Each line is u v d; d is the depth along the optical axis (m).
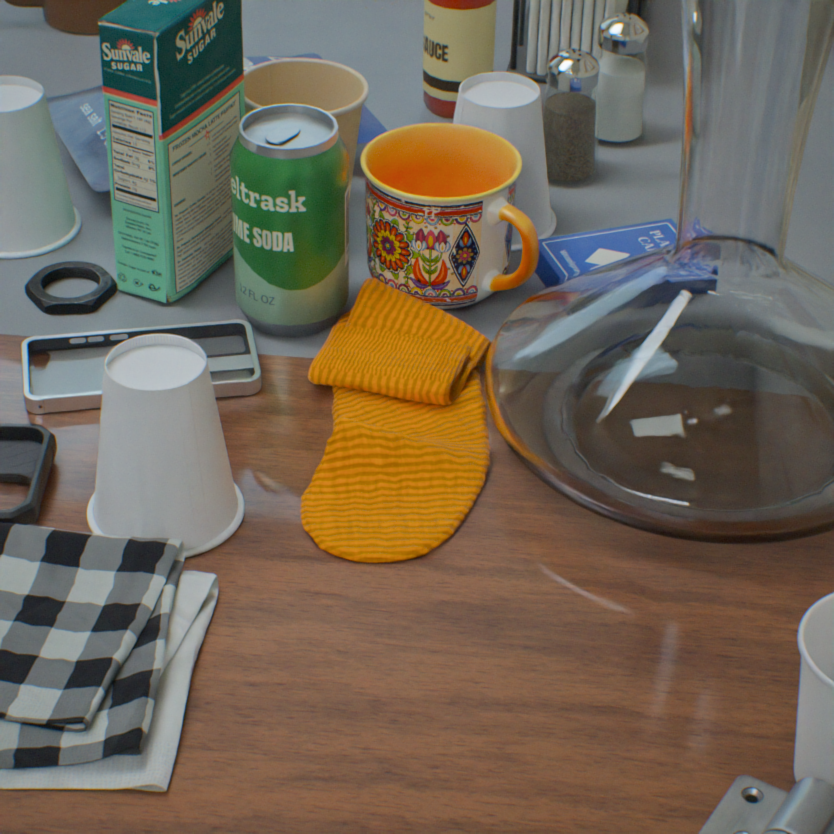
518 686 0.903
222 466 0.975
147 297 1.165
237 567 0.968
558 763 0.864
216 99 1.136
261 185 1.078
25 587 0.939
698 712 0.892
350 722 0.883
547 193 1.230
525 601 0.951
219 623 0.935
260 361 1.114
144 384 0.945
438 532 0.986
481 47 1.335
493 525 0.998
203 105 1.125
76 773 0.852
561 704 0.894
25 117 1.170
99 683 0.878
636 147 1.334
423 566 0.971
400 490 1.010
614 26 1.291
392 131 1.167
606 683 0.906
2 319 1.150
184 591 0.938
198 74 1.112
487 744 0.873
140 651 0.901
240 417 1.070
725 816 0.830
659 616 0.944
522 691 0.901
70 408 1.071
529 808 0.843
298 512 1.004
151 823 0.832
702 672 0.913
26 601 0.932
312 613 0.942
